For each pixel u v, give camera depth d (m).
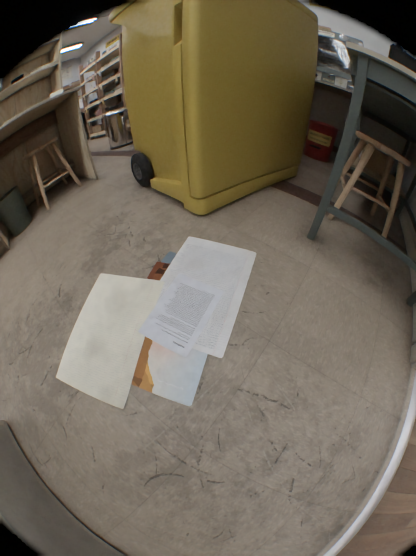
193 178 0.586
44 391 0.360
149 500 0.255
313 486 0.274
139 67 0.310
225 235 0.673
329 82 0.626
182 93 0.338
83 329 0.470
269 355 0.454
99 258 0.613
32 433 0.281
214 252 0.626
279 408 0.387
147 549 0.154
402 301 0.549
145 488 0.273
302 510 0.238
